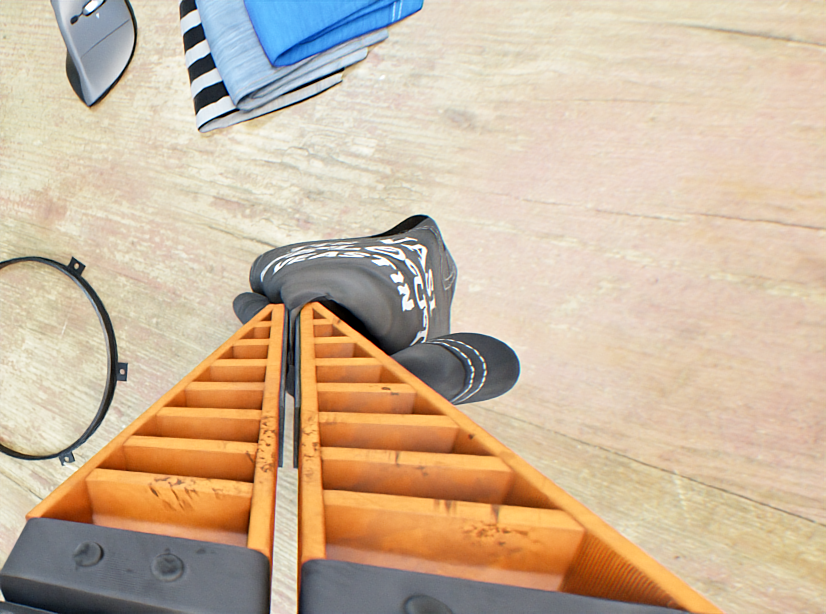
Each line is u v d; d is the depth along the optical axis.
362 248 0.240
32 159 0.623
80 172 0.588
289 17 0.412
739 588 0.346
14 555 0.080
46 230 0.624
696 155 0.334
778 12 0.309
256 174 0.484
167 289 0.547
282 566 0.516
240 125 0.486
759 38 0.314
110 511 0.095
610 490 0.376
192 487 0.084
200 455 0.093
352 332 0.119
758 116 0.318
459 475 0.076
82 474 0.093
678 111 0.336
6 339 0.681
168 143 0.527
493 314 0.400
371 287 0.178
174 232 0.535
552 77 0.366
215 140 0.501
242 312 0.321
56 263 0.619
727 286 0.333
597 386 0.373
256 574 0.067
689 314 0.344
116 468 0.100
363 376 0.107
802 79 0.307
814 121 0.307
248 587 0.066
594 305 0.368
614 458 0.372
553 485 0.069
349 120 0.437
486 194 0.394
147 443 0.098
